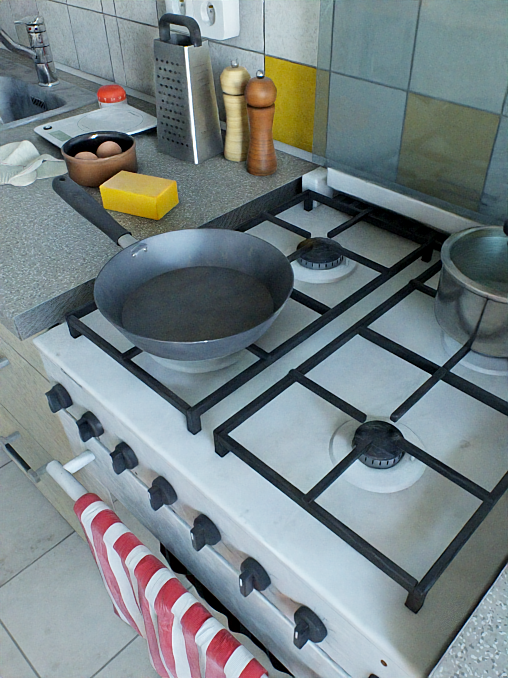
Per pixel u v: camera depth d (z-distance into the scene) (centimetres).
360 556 52.9
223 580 68.9
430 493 57.9
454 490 58.1
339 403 61.9
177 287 77.3
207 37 112.5
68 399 77.5
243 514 56.3
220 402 67.6
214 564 68.4
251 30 103.9
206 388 69.3
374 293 83.2
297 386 69.4
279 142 112.8
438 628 48.0
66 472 80.3
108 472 82.2
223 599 72.6
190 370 71.4
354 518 55.9
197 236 80.2
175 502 68.1
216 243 80.2
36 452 127.2
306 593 53.9
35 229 90.7
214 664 63.2
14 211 95.2
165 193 91.9
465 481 54.2
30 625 133.6
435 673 41.9
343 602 49.7
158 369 71.9
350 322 78.4
